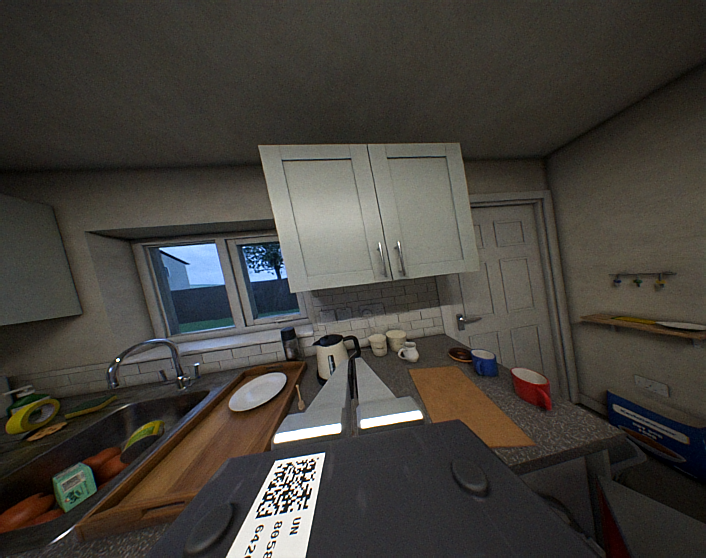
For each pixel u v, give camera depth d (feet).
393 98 1.882
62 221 2.368
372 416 0.164
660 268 2.381
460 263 2.027
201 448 1.351
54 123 1.747
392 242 1.910
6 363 2.322
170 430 1.587
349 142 2.429
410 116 2.126
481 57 1.595
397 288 2.999
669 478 2.277
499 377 1.807
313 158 1.778
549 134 2.727
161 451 1.299
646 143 2.297
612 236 2.733
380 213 1.886
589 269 3.058
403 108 2.011
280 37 1.319
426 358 2.350
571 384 3.517
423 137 2.492
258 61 1.445
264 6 1.164
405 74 1.664
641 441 2.581
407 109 2.029
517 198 3.249
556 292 3.446
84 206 2.397
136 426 2.049
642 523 0.837
